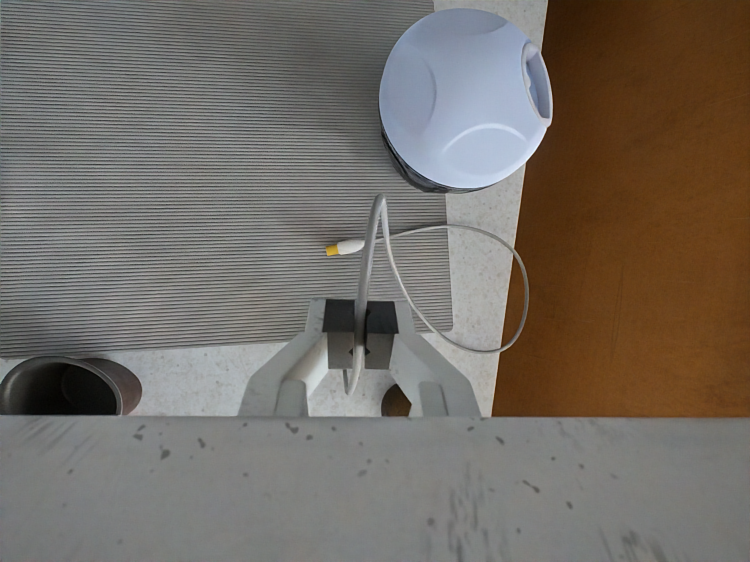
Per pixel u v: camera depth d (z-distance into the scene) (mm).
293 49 272
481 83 189
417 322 273
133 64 254
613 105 407
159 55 257
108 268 244
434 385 73
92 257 243
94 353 240
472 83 189
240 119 263
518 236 465
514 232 293
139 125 253
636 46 404
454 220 286
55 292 239
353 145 274
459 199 288
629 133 384
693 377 287
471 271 285
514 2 305
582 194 408
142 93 254
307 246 264
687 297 304
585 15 473
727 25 335
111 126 250
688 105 344
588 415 343
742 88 312
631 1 424
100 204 246
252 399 67
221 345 252
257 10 269
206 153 258
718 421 63
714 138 319
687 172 329
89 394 241
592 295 369
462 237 286
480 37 195
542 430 58
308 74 272
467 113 191
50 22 248
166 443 52
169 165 254
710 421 62
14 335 234
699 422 62
